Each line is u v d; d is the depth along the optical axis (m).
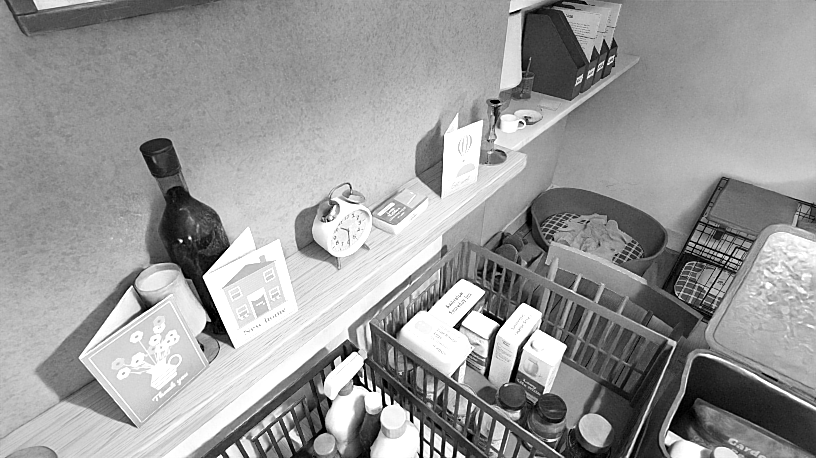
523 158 1.051
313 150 0.723
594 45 1.867
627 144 2.466
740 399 0.818
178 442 0.554
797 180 2.028
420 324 0.987
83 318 0.546
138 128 0.504
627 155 2.497
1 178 0.428
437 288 1.303
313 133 0.708
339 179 0.801
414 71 0.837
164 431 0.533
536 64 1.784
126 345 0.481
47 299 0.505
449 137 0.836
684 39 2.050
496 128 1.579
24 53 0.403
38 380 0.535
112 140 0.489
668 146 2.327
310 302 0.694
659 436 0.688
